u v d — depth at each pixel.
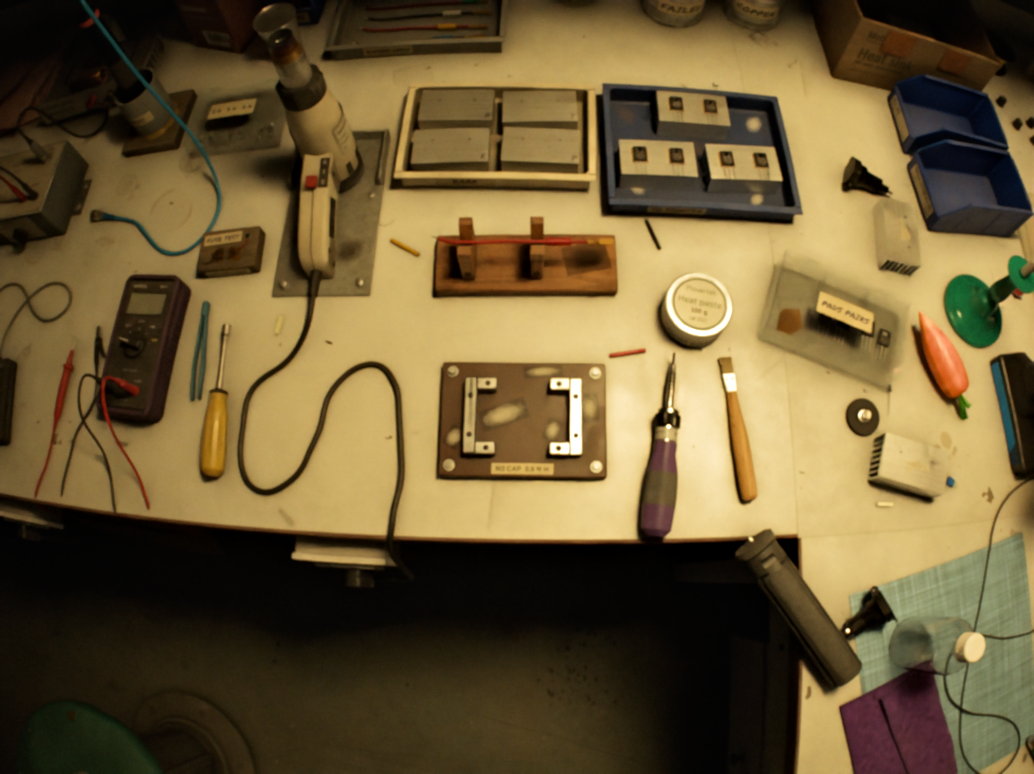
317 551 0.675
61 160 0.698
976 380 0.704
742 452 0.658
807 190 0.770
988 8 0.861
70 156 0.718
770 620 0.743
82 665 1.306
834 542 0.648
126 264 0.724
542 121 0.747
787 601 0.594
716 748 1.320
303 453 0.663
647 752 1.318
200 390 0.674
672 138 0.780
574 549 1.449
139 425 0.666
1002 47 0.838
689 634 1.398
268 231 0.737
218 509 0.643
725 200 0.756
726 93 0.774
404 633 1.386
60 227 0.721
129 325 0.665
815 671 0.609
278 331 0.698
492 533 0.646
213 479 0.652
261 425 0.671
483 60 0.816
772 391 0.694
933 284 0.739
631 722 1.339
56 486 0.640
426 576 1.424
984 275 0.747
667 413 0.656
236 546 1.426
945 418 0.689
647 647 1.389
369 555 0.675
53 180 0.688
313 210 0.673
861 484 0.666
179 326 0.688
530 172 0.751
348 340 0.700
